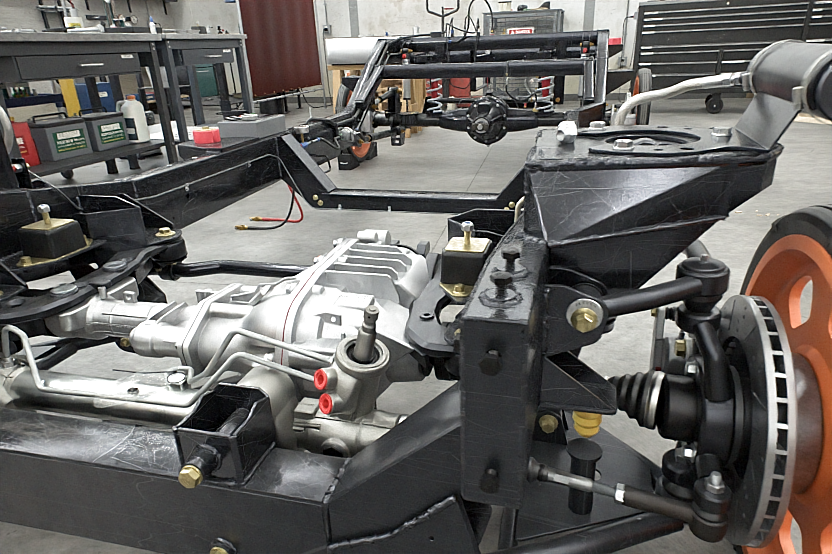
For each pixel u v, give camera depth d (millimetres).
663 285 718
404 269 1083
